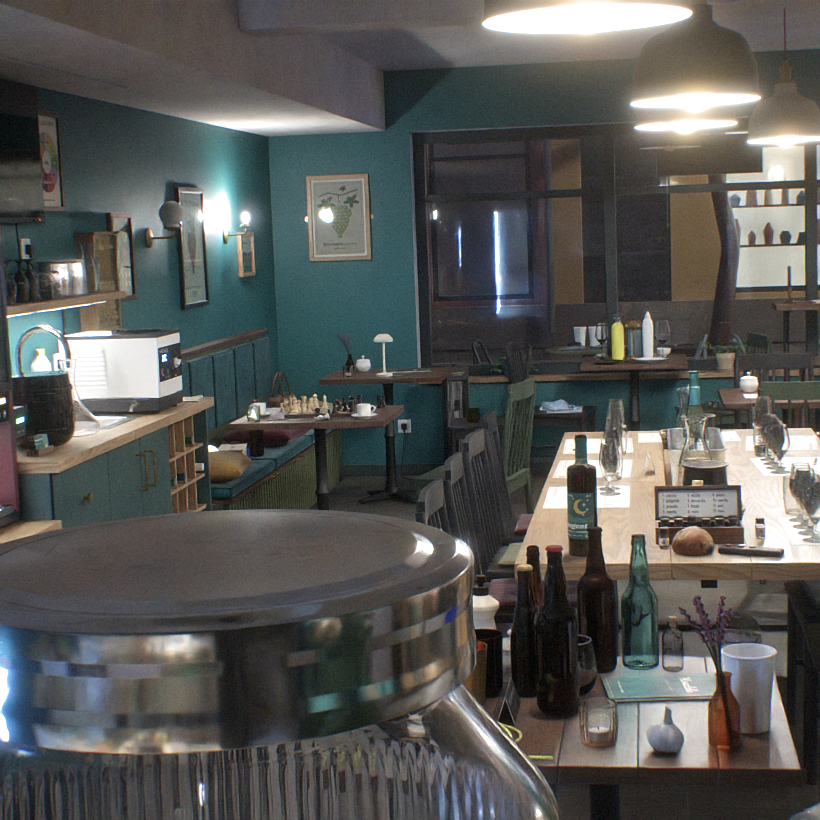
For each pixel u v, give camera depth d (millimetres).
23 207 5847
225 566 419
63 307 5893
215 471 7082
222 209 8862
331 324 10051
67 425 5041
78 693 375
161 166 7762
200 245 8377
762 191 20699
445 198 9985
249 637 372
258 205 9686
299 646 376
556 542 4073
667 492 4113
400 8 6220
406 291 9955
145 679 371
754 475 5004
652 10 2713
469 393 9675
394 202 9899
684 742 2533
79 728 375
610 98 9628
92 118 6805
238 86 6478
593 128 9794
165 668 370
